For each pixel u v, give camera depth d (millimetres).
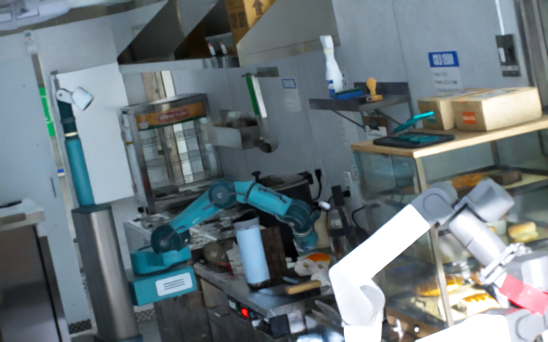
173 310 6687
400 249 2767
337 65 5395
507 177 3711
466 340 2233
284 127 6303
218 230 6247
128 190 9366
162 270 4668
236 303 5035
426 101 3864
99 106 9292
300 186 5665
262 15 5287
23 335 7935
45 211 9424
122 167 9349
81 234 4637
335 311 4322
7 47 9253
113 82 9305
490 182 2709
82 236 4632
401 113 4853
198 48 6330
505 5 3888
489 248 2698
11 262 7898
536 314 2296
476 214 2713
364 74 5124
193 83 7878
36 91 9370
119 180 9348
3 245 7883
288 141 6293
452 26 4267
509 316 2272
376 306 2802
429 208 2716
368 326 2796
